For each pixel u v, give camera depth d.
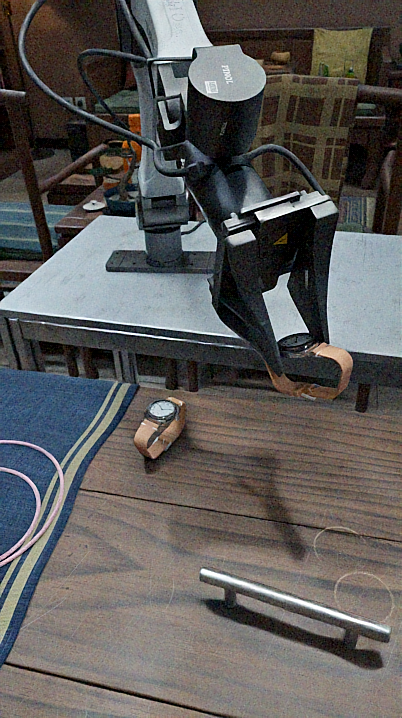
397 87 3.415
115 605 0.475
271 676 0.423
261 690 0.415
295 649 0.439
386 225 1.421
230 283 0.444
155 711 0.406
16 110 1.467
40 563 0.510
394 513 0.543
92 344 0.859
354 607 0.465
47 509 0.561
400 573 0.489
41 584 0.494
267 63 3.656
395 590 0.476
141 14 0.605
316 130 1.301
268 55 3.837
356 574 0.490
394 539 0.519
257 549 0.515
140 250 1.003
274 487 0.575
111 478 0.594
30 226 1.953
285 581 0.487
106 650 0.444
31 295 0.899
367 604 0.467
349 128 1.329
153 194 0.843
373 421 0.652
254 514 0.548
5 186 3.852
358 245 1.008
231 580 0.451
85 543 0.528
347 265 0.944
